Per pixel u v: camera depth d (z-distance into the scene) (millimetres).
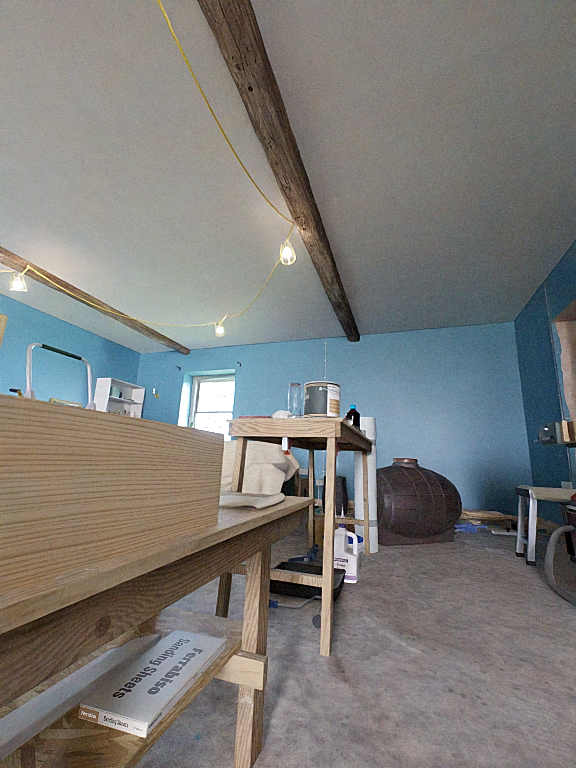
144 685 567
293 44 1701
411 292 4008
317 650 1135
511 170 2358
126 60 1801
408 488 2677
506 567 2202
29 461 267
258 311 4656
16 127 2195
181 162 2379
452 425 4650
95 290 4252
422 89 1878
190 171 2448
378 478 2757
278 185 2411
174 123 2111
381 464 4833
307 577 1201
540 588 1840
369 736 793
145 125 2133
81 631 308
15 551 256
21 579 260
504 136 2125
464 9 1563
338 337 5473
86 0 1585
